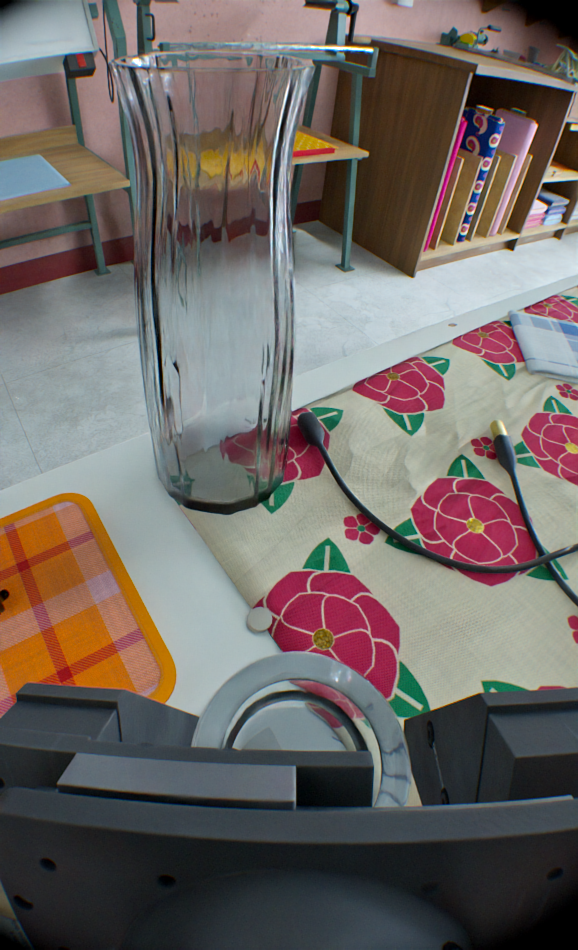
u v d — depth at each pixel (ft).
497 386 1.184
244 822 0.212
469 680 0.700
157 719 0.413
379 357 1.236
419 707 0.671
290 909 0.181
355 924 0.174
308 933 0.168
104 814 0.216
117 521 0.855
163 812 0.218
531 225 7.766
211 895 0.196
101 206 5.802
